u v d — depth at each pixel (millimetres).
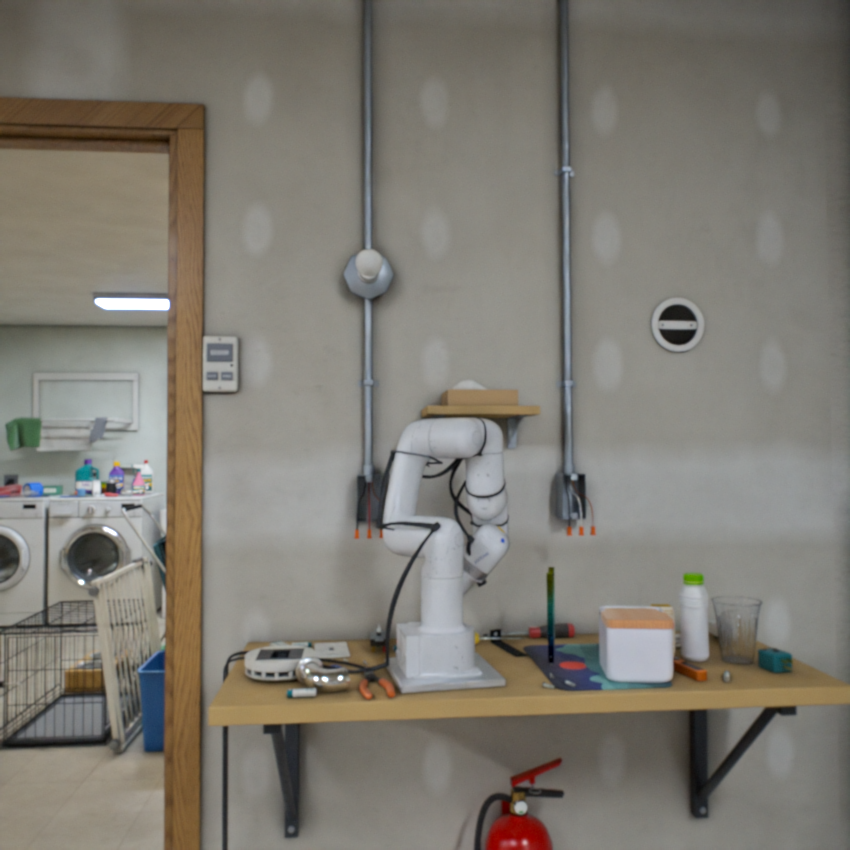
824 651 1864
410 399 1798
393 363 1797
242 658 1598
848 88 1920
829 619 1868
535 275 1834
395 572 1781
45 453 6787
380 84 1817
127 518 4372
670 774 1821
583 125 1857
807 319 1890
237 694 1366
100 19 1766
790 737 1849
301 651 1506
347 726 1759
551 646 1523
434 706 1332
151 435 6872
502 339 1822
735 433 1864
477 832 1671
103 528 5948
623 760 1812
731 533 1854
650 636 1412
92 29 1763
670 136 1875
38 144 1795
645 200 1864
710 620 1842
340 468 1778
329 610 1765
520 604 1804
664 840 1814
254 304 1774
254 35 1795
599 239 1851
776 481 1868
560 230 1843
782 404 1876
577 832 1797
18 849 2615
